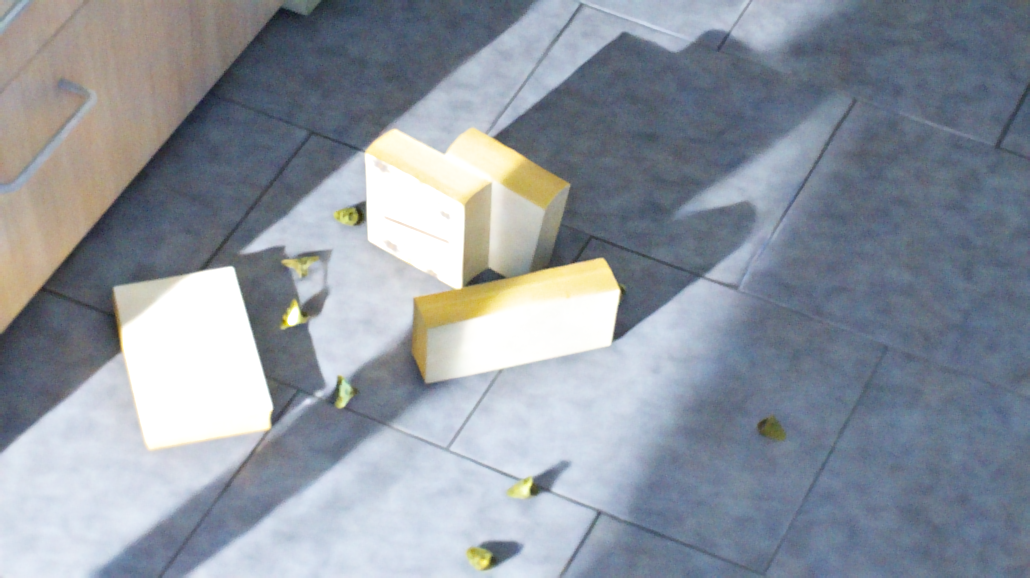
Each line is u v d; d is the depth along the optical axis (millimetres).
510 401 2184
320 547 2073
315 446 2140
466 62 2451
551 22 2494
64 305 2227
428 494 2113
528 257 2211
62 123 2039
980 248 2327
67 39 1968
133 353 2150
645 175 2366
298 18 2479
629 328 2244
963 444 2177
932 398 2209
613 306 2169
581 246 2304
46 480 2103
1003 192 2375
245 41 2360
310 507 2099
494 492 2118
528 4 2509
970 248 2327
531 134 2394
